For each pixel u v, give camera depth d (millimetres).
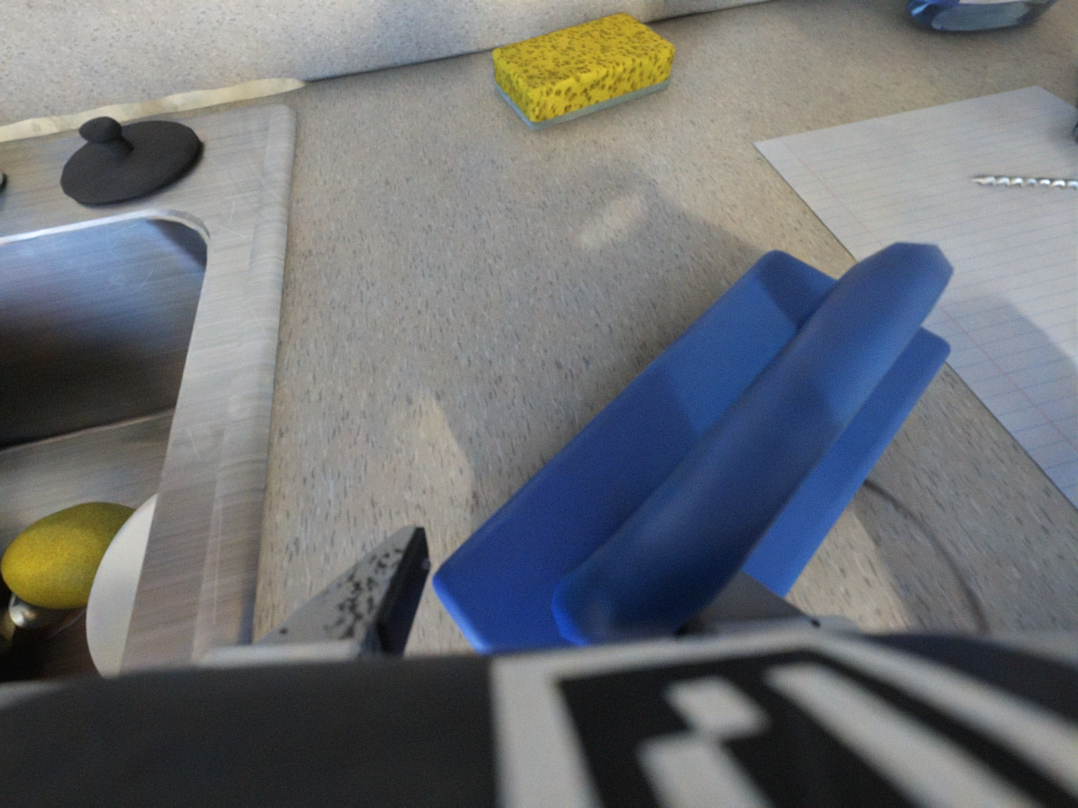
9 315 256
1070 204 193
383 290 189
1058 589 119
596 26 257
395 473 146
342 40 271
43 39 237
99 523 273
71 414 352
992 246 183
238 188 228
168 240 237
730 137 233
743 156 224
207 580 129
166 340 305
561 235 201
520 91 236
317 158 243
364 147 246
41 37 236
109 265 243
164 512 140
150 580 130
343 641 57
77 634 293
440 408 158
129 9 235
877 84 252
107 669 222
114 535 273
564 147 236
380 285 191
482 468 145
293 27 259
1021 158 211
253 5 246
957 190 202
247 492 141
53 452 364
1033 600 118
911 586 121
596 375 161
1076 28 273
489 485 142
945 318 166
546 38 253
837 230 193
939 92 245
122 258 241
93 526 270
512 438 150
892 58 266
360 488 144
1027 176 204
